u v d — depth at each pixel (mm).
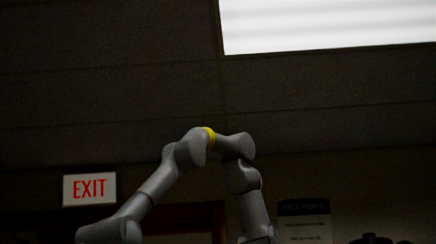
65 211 5917
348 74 5119
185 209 5884
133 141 5738
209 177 5963
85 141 5708
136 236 1979
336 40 4813
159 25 4613
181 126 5588
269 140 5813
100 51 4797
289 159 5978
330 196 5882
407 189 5872
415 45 4876
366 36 4791
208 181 5955
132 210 2070
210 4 4454
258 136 5757
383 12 4599
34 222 5909
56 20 4529
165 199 5928
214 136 2394
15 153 5815
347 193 5883
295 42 4813
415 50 4925
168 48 4804
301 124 5637
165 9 4496
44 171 6032
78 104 5285
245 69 5024
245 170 2459
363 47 4871
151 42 4746
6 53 4768
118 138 5692
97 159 5947
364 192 5879
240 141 2465
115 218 1996
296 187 5913
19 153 5817
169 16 4550
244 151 2466
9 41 4670
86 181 5946
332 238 5788
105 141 5720
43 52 4778
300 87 5225
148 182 2162
